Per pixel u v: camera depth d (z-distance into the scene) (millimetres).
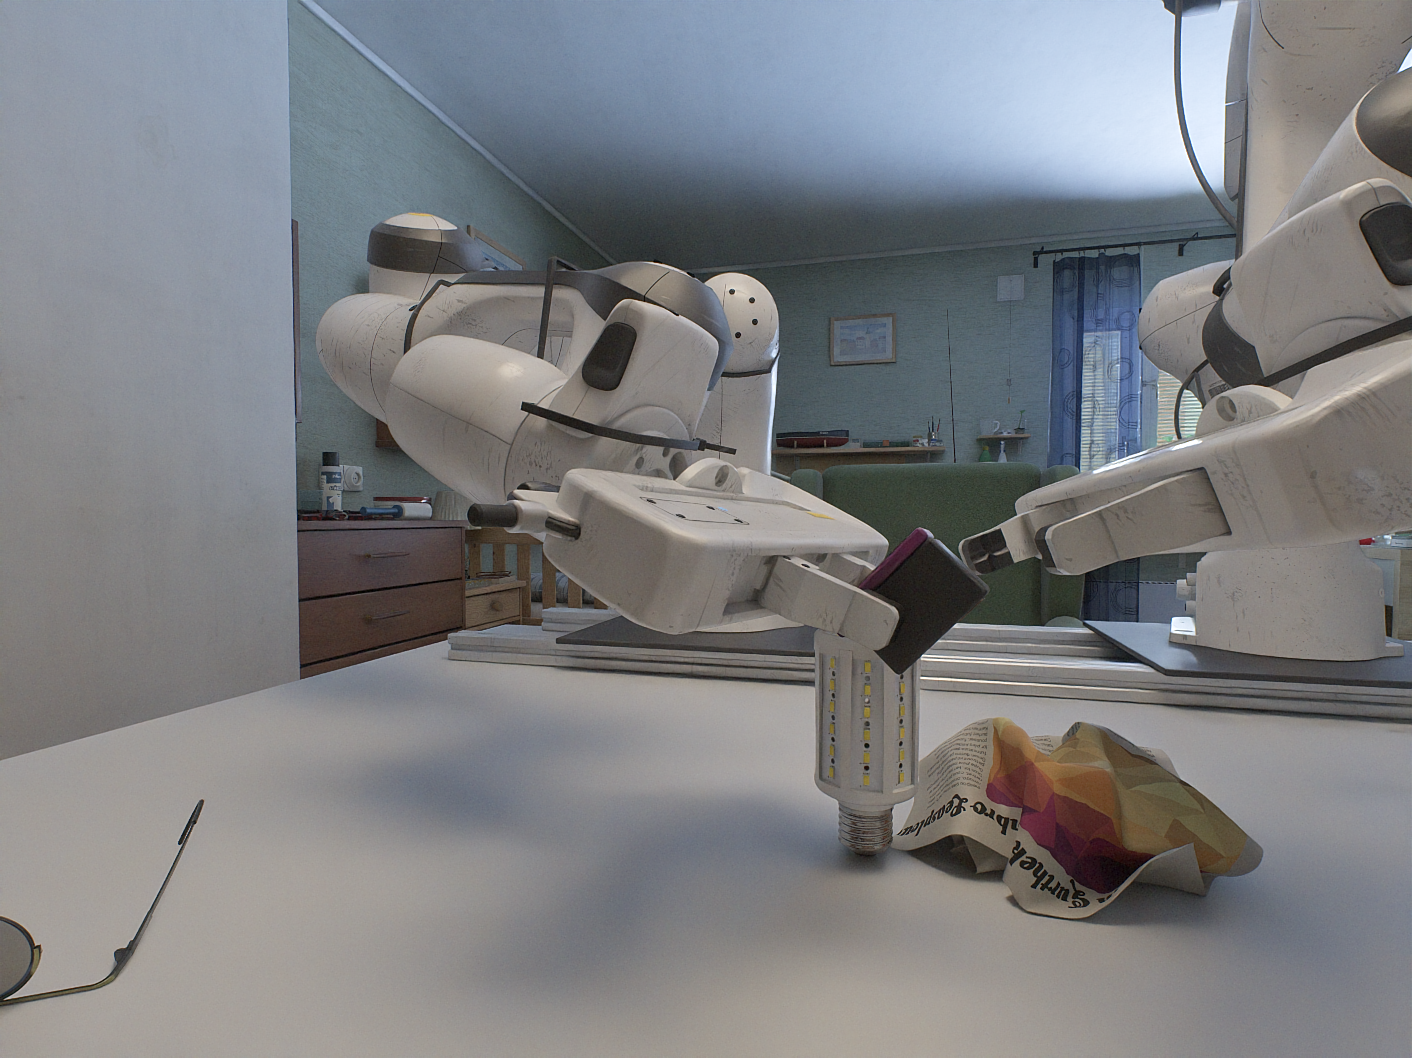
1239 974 258
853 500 1990
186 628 1288
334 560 1817
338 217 2383
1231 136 645
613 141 3097
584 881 323
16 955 238
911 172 3370
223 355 1351
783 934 282
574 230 3991
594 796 420
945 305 4297
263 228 1430
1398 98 290
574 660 772
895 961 265
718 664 735
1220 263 706
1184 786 332
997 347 4228
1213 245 3916
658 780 446
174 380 1262
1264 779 450
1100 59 2534
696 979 255
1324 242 268
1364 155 295
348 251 2427
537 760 482
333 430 2373
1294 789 434
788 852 351
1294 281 286
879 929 286
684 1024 232
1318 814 397
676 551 222
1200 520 222
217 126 1334
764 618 803
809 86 2698
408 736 533
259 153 1419
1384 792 429
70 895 310
